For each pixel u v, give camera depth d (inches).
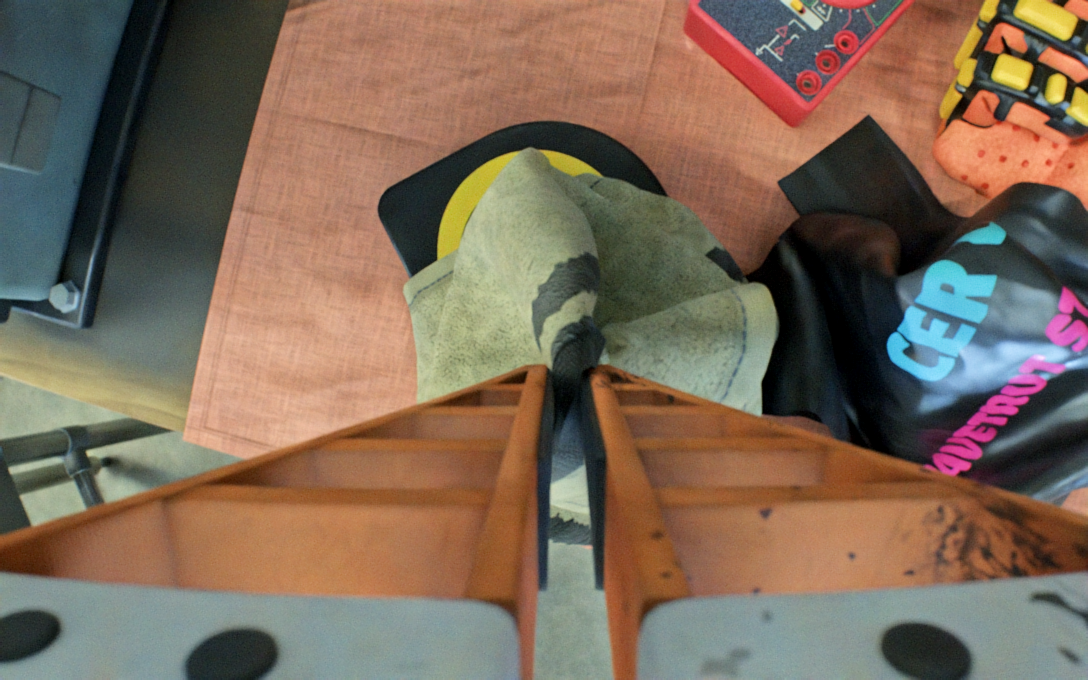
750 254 11.11
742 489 2.03
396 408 11.37
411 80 11.32
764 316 5.07
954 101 9.45
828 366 8.85
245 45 11.48
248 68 11.48
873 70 11.01
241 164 11.49
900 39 10.98
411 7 11.32
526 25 11.24
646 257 8.95
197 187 11.53
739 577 1.98
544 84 11.23
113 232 11.60
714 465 2.49
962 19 10.93
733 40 10.17
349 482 2.48
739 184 11.11
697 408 3.11
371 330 11.38
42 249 10.59
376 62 11.35
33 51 9.25
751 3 10.18
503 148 9.83
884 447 10.68
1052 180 9.42
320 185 11.40
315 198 11.40
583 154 9.78
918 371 8.43
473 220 8.09
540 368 4.20
